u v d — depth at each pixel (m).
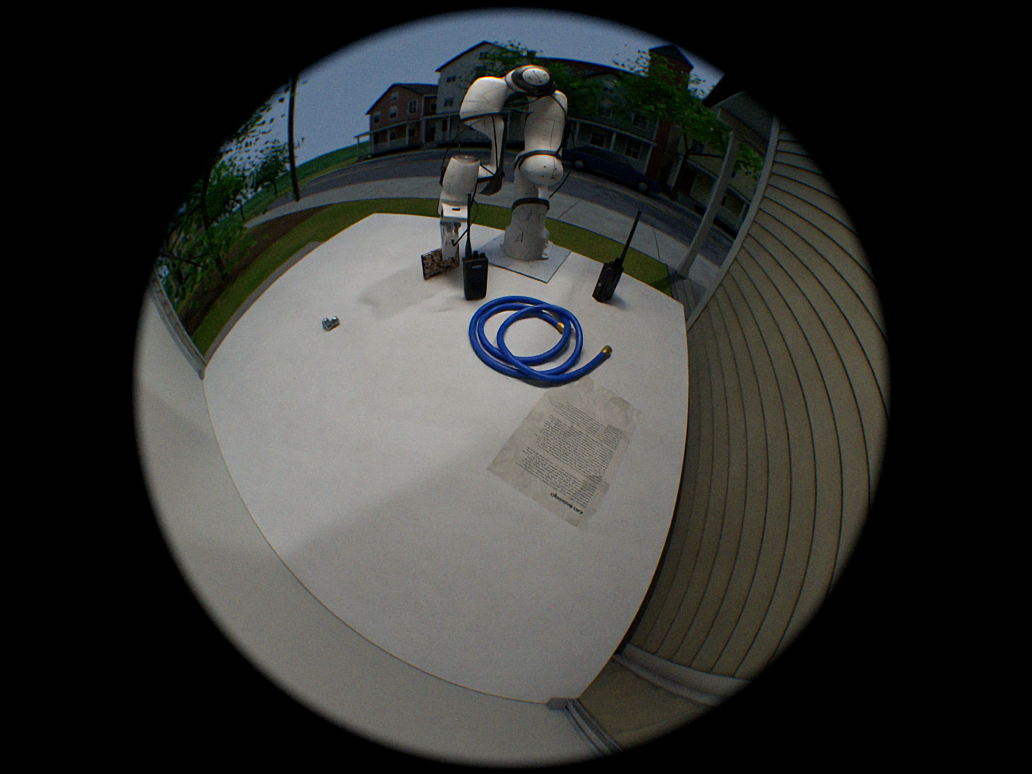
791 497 0.299
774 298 0.575
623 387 0.563
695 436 1.053
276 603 0.125
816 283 0.268
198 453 0.185
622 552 0.369
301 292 0.658
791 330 0.462
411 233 0.888
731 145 0.740
